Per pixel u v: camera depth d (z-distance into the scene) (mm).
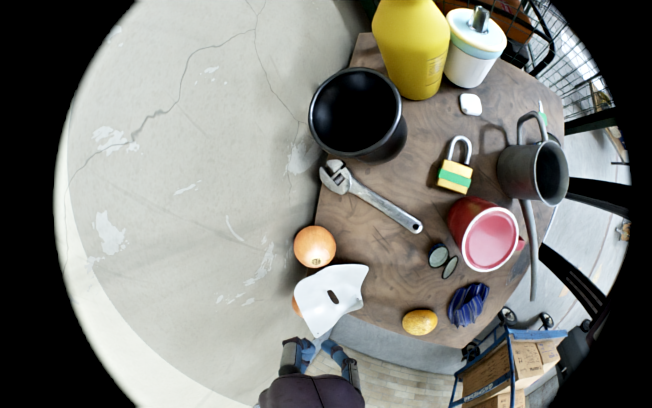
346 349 1433
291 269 370
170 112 76
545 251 335
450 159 209
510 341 388
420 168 243
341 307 305
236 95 133
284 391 59
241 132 161
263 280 279
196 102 96
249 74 133
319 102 151
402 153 250
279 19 114
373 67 236
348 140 170
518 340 382
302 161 290
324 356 1297
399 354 1208
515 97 139
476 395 265
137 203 68
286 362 92
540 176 130
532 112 92
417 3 54
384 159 208
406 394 842
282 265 329
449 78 177
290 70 180
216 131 131
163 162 87
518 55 160
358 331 1346
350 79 137
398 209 260
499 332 744
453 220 199
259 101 164
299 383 68
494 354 454
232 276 204
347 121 188
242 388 233
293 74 189
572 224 386
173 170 100
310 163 315
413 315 264
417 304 279
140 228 73
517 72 117
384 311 312
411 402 730
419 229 252
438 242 248
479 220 139
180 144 99
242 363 240
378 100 149
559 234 477
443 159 209
